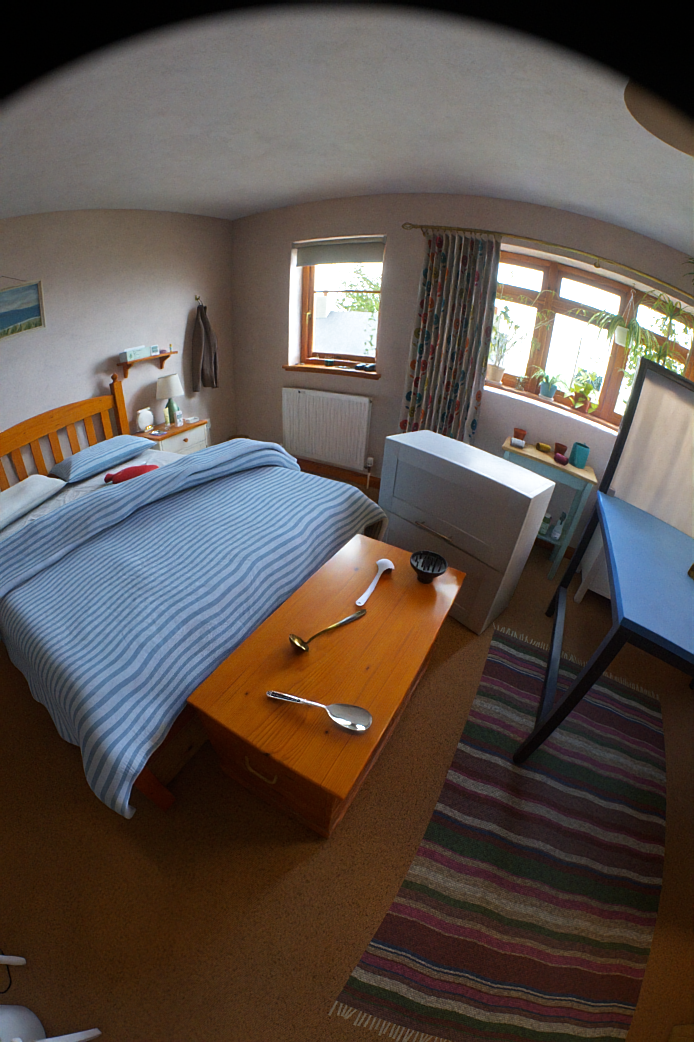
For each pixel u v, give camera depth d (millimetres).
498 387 1952
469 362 1912
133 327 1821
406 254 1607
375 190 1276
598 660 848
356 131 612
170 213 1380
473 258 1399
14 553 1022
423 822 1128
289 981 737
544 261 1325
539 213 1014
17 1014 379
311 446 2910
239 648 1019
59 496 1622
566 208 885
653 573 897
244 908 896
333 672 975
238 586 1089
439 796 1196
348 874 999
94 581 1041
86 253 1168
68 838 955
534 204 982
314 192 1346
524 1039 531
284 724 857
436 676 1587
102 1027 503
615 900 828
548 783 1207
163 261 1644
